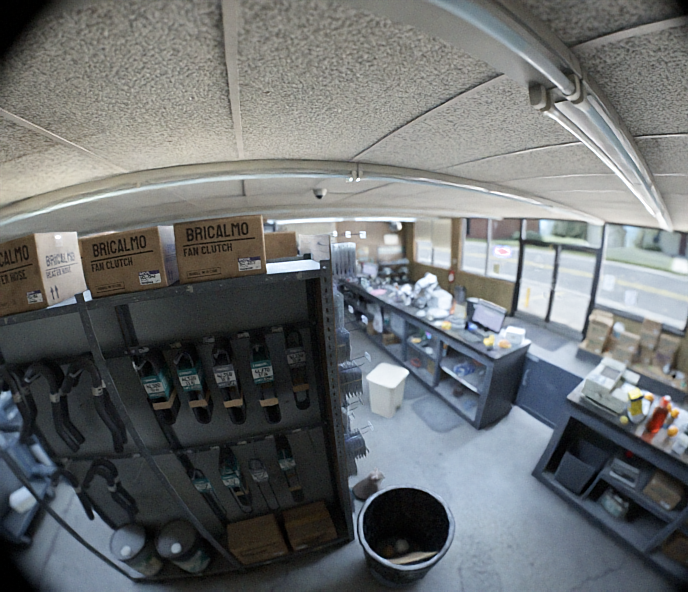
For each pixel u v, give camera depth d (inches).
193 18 8.54
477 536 55.14
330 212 217.45
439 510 48.19
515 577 39.70
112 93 12.30
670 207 47.55
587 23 7.30
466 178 67.53
